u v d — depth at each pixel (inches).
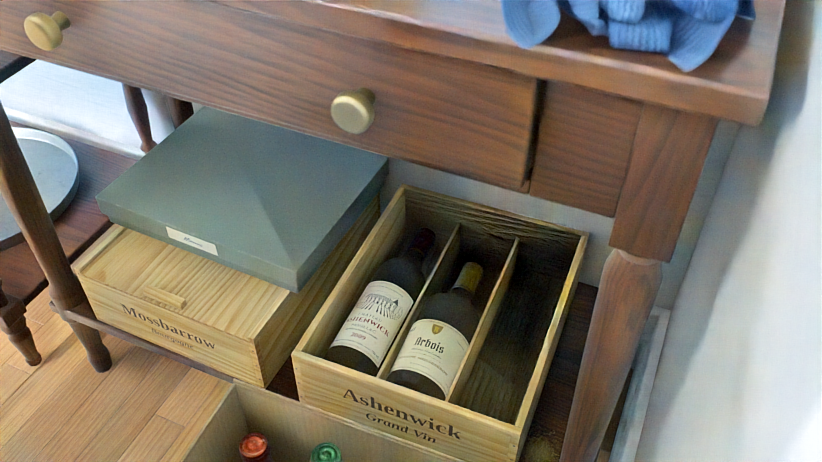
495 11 19.74
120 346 48.99
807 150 15.50
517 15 18.53
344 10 20.14
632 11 17.45
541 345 40.38
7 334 45.15
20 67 40.07
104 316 41.29
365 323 37.73
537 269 43.86
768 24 19.22
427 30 19.46
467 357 36.79
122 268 39.48
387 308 38.62
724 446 14.70
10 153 35.39
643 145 19.98
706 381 20.04
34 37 25.35
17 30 27.40
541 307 42.32
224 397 31.08
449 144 22.38
